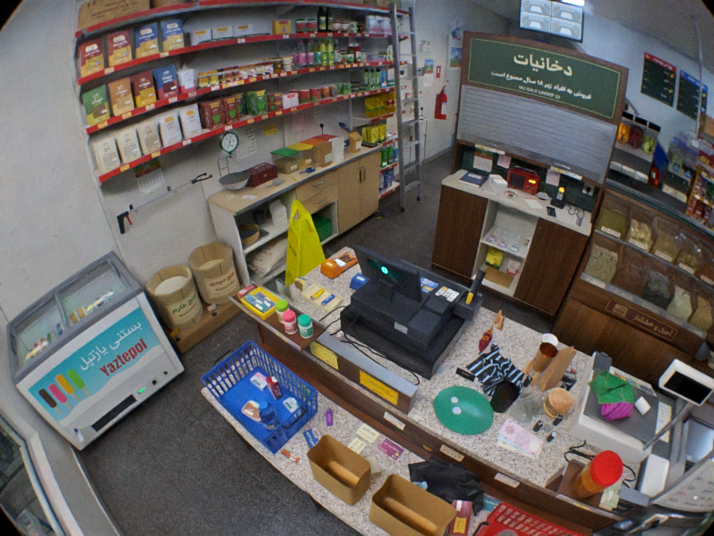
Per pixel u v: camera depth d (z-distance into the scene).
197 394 2.049
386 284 1.184
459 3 4.301
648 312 1.711
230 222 2.402
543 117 1.982
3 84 0.772
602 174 1.891
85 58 1.127
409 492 0.865
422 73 4.180
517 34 6.399
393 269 1.091
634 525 0.952
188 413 1.925
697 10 0.517
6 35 0.450
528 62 1.829
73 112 1.379
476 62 2.054
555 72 1.751
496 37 1.861
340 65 2.681
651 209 1.874
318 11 2.286
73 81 1.250
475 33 1.931
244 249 2.593
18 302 1.404
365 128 3.500
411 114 4.483
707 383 0.511
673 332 1.609
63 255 1.661
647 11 1.564
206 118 2.018
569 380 1.098
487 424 1.001
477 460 0.965
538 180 2.334
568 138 1.943
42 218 1.449
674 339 1.619
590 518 0.750
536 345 1.272
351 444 1.164
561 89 1.789
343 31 2.573
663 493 0.532
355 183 3.353
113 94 1.389
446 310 1.192
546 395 1.080
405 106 4.285
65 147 1.431
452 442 0.974
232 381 1.330
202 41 1.694
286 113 2.702
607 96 1.604
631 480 0.733
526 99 1.991
